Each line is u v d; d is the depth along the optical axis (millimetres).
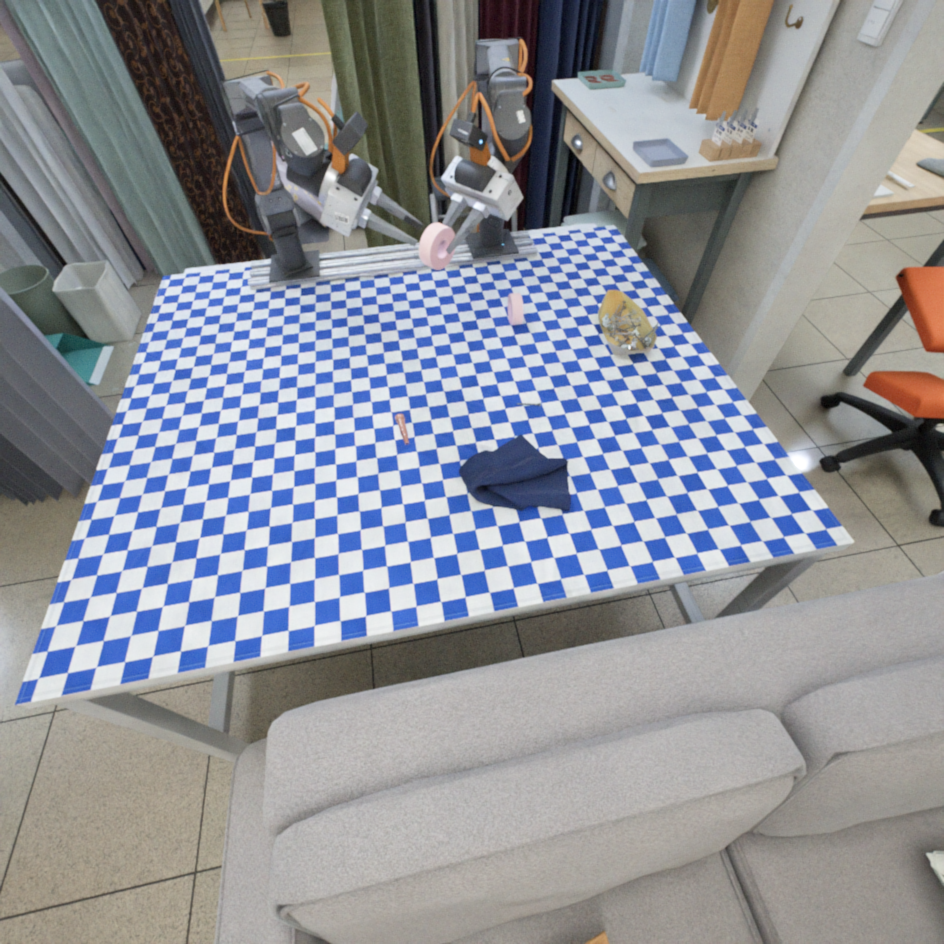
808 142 1396
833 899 779
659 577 765
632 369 1057
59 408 1544
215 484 887
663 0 1655
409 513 843
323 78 4821
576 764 581
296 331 1156
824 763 602
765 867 812
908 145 1700
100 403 1539
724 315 1868
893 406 2025
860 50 1214
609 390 1019
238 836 707
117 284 2308
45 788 1258
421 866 521
